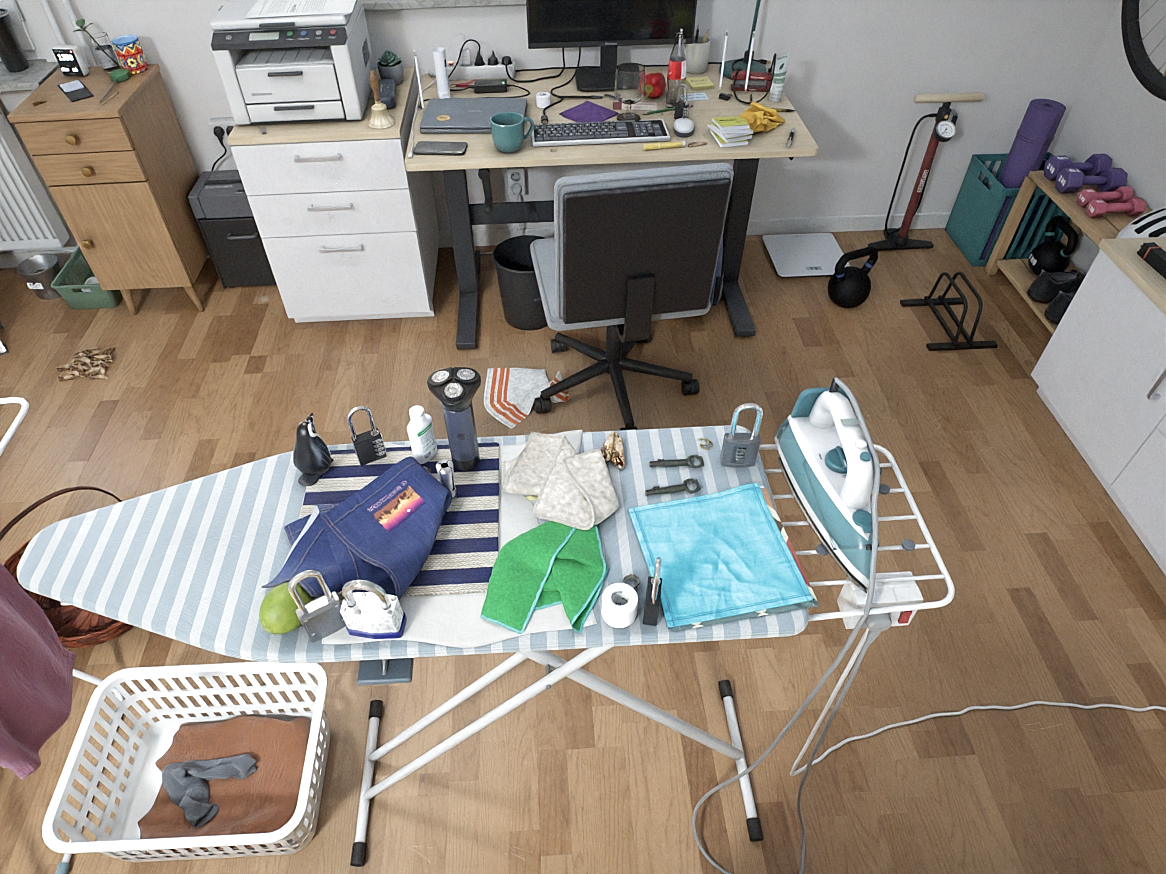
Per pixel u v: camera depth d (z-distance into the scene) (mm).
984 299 2882
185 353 2722
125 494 2265
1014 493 2220
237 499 1083
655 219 1811
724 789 1655
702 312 2138
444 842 1588
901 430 2405
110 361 2681
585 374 2457
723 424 2435
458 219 2664
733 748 1660
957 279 2975
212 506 1075
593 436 1161
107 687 1608
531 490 1057
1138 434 2013
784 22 2620
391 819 1621
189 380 2620
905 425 2420
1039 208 2859
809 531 2136
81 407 2533
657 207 1786
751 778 1670
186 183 2738
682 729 1542
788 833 1590
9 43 2448
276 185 2382
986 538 2109
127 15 2488
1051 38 2700
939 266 3039
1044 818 1599
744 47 2673
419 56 2637
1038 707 1769
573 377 2452
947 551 2081
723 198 1795
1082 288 2198
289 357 2698
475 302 2842
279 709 1794
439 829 1606
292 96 2256
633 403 2508
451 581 977
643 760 1701
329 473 1109
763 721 1759
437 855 1570
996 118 2908
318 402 2533
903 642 1893
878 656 1868
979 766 1678
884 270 3023
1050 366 2357
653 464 1109
